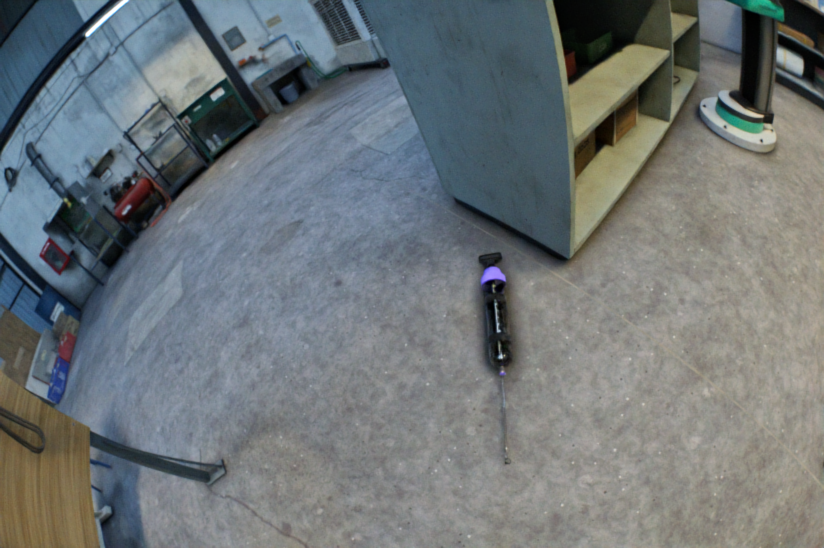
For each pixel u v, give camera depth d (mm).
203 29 2845
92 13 1594
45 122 1906
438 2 484
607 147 975
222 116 3833
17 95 1242
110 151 2936
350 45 3228
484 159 810
